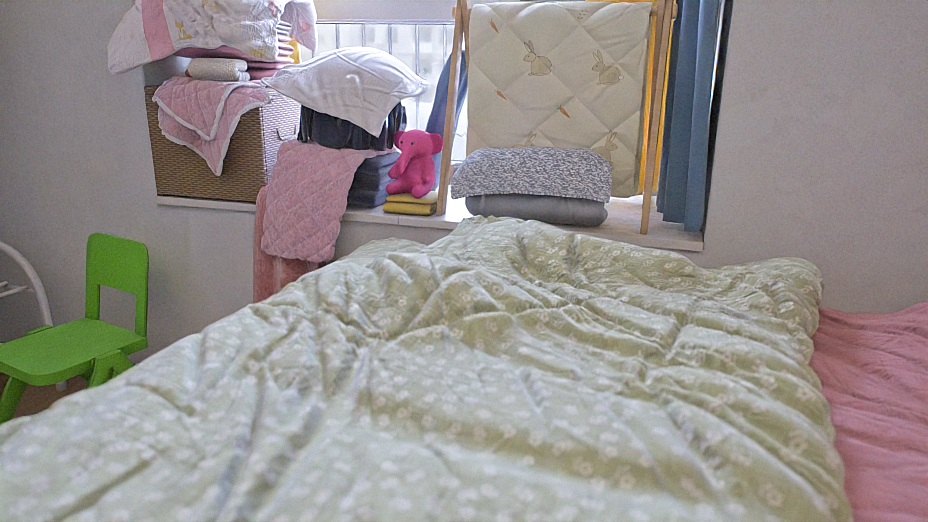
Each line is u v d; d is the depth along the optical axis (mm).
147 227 2023
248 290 1983
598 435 744
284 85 1738
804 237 1509
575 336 1038
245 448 742
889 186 1434
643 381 907
